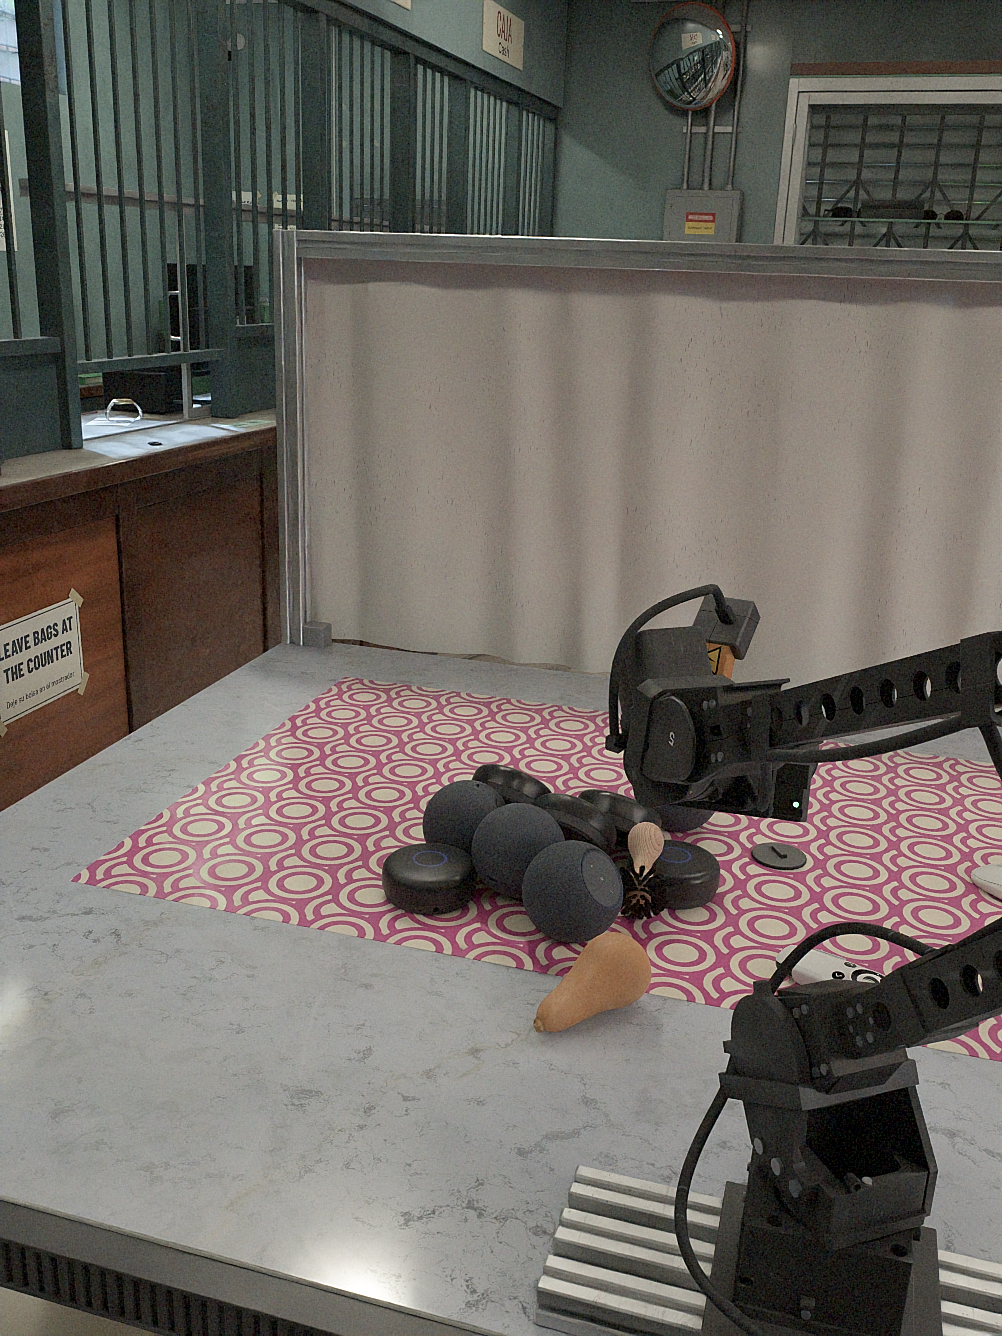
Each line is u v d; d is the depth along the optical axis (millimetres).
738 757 770
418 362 1952
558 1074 1007
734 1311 700
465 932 1215
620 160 5519
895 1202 709
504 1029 1064
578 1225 810
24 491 2198
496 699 1875
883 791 1589
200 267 2991
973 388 1731
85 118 5224
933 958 669
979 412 1735
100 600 2510
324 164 3478
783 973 771
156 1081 980
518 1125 945
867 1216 705
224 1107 953
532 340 1898
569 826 1286
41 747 2389
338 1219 846
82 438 2603
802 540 1853
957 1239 848
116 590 2558
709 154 5355
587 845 1193
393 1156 907
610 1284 763
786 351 1785
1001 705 584
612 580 1981
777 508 1852
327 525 2092
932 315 1717
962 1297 771
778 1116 721
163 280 2861
